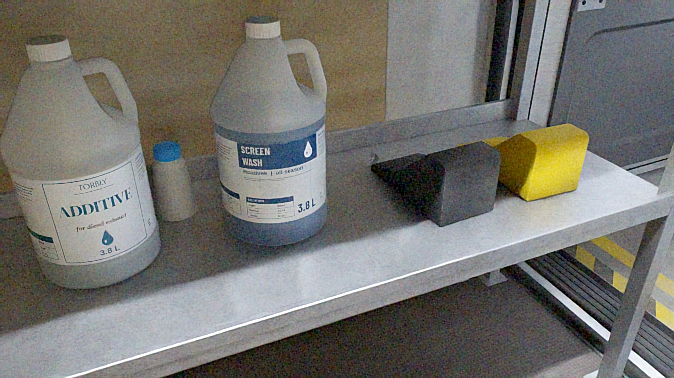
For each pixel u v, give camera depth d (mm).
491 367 1110
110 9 917
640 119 1651
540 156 817
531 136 827
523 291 1310
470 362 1122
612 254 1433
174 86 1019
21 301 663
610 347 1024
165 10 953
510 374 1095
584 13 1347
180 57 999
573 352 1144
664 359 1129
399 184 868
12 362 580
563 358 1130
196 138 1083
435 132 1083
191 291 677
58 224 627
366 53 1151
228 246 758
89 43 927
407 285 679
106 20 922
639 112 1633
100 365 550
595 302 1281
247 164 693
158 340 607
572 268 1391
